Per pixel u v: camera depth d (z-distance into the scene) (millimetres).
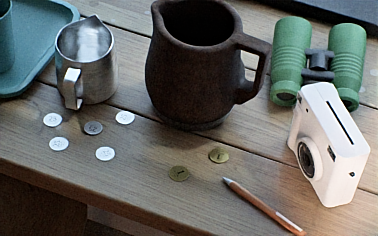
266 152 1186
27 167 1153
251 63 1293
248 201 1133
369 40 1335
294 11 1366
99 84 1195
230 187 1140
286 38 1260
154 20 1099
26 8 1342
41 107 1220
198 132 1204
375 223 1120
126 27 1330
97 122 1206
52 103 1225
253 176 1159
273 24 1348
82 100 1209
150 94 1172
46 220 1412
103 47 1237
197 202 1128
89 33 1220
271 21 1352
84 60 1268
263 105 1240
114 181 1144
